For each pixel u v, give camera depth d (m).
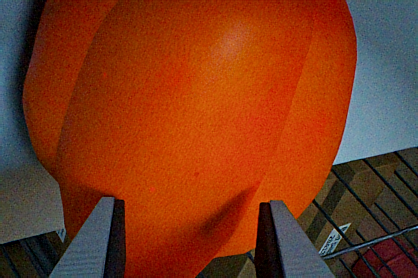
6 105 0.199
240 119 0.141
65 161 0.163
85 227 0.137
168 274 0.167
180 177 0.147
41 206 0.243
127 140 0.144
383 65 0.290
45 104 0.165
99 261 0.127
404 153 2.493
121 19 0.140
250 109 0.141
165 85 0.137
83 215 0.162
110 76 0.142
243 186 0.156
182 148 0.142
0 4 0.172
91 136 0.151
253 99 0.140
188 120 0.139
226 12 0.133
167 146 0.142
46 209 0.246
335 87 0.149
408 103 0.327
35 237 0.877
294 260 0.129
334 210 1.317
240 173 0.151
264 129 0.146
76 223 0.167
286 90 0.144
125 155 0.146
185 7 0.133
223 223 0.162
